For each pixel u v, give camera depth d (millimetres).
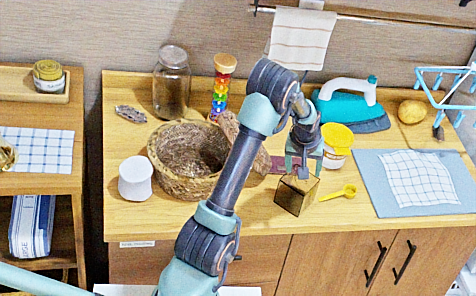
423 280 1818
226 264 901
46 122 1347
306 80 1750
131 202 1322
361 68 1775
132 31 1486
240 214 1386
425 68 1626
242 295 1210
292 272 1587
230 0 1498
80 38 1462
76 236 1372
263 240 1449
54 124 1349
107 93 1540
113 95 1541
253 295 1217
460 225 1609
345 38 1679
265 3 1531
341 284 1702
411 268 1746
